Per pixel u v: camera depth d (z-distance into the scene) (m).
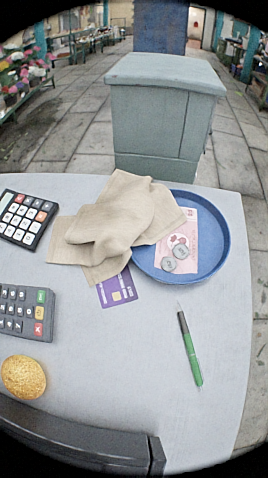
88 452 0.119
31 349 0.259
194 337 0.280
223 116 2.261
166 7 1.003
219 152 1.850
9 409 0.158
